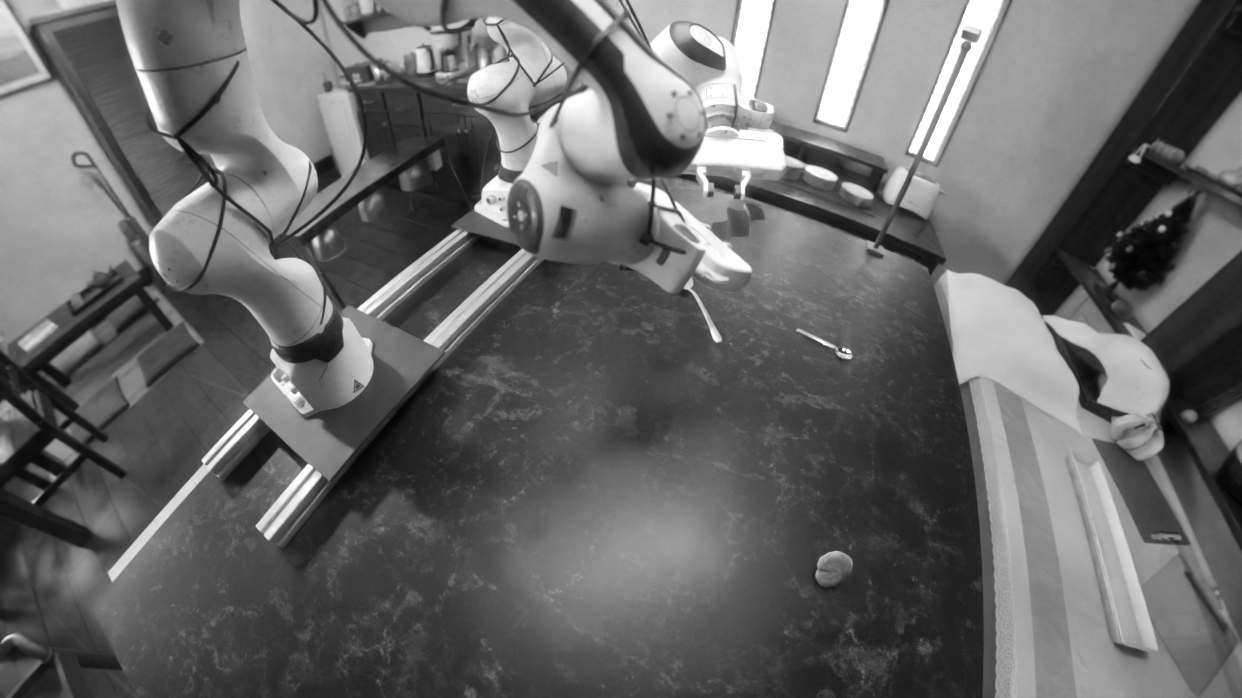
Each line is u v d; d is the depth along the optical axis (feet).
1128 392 2.255
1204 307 1.997
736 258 1.555
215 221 1.030
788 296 2.961
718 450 2.057
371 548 1.607
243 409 4.933
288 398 1.912
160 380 5.119
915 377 2.456
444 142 7.273
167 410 4.747
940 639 1.339
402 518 1.723
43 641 2.252
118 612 1.133
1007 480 2.077
